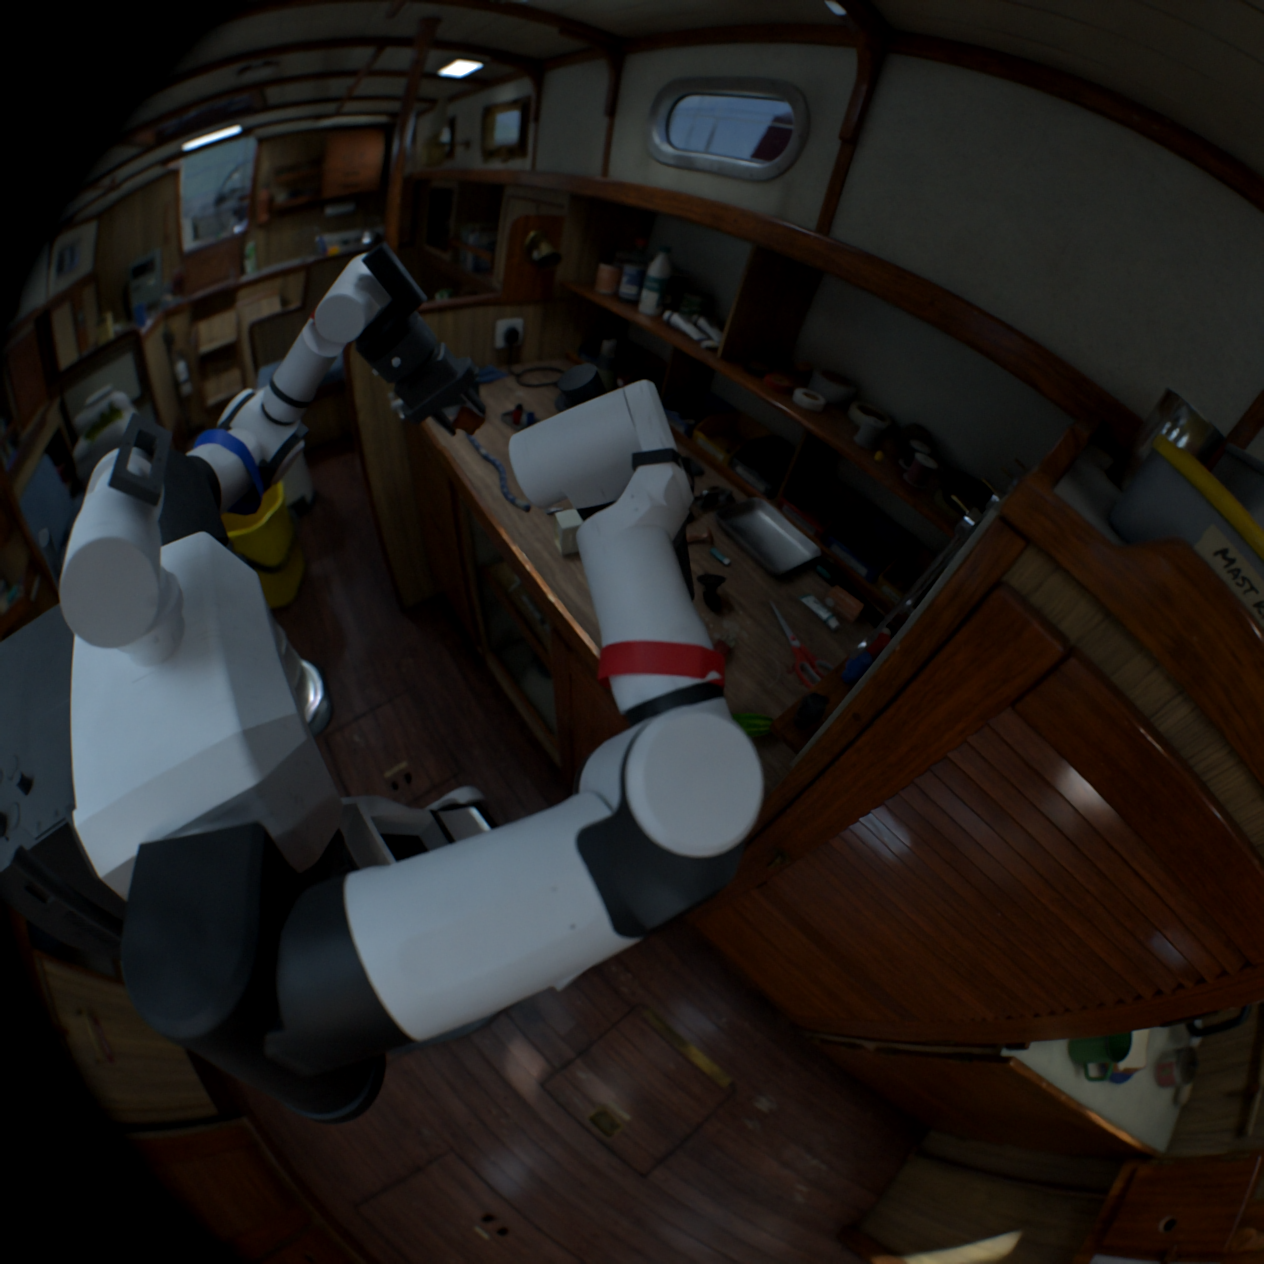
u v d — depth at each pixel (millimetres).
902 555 1077
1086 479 320
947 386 937
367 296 317
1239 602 175
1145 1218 203
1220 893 220
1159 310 381
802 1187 769
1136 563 207
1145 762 241
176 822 106
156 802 97
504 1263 359
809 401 935
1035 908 353
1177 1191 210
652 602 286
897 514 1165
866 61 358
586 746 977
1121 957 307
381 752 1198
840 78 415
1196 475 196
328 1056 93
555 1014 949
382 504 1197
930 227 516
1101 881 299
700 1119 866
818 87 443
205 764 129
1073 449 267
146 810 90
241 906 96
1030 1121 540
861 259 598
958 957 450
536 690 1422
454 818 671
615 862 199
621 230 1135
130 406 728
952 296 550
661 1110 857
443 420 536
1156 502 223
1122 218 341
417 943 140
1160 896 258
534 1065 833
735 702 752
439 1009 135
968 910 412
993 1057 503
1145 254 350
